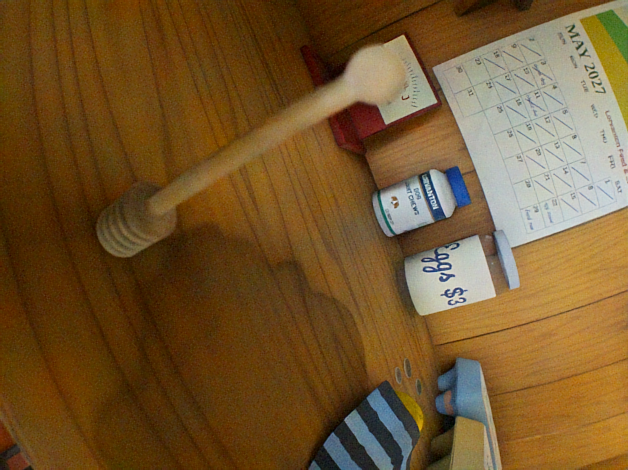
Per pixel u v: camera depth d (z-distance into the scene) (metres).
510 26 0.344
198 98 0.175
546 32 0.318
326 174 0.310
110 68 0.122
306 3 0.457
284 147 0.251
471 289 0.357
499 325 0.437
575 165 0.342
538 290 0.402
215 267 0.148
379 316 0.312
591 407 0.382
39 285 0.078
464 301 0.371
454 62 0.383
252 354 0.149
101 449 0.075
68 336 0.081
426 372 0.405
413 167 0.449
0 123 0.075
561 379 0.404
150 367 0.102
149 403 0.096
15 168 0.078
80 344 0.083
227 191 0.173
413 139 0.441
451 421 0.397
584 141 0.330
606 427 0.370
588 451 0.388
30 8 0.086
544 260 0.392
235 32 0.242
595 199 0.338
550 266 0.389
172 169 0.142
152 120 0.139
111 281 0.101
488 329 0.445
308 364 0.185
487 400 0.416
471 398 0.361
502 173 0.389
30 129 0.085
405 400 0.220
